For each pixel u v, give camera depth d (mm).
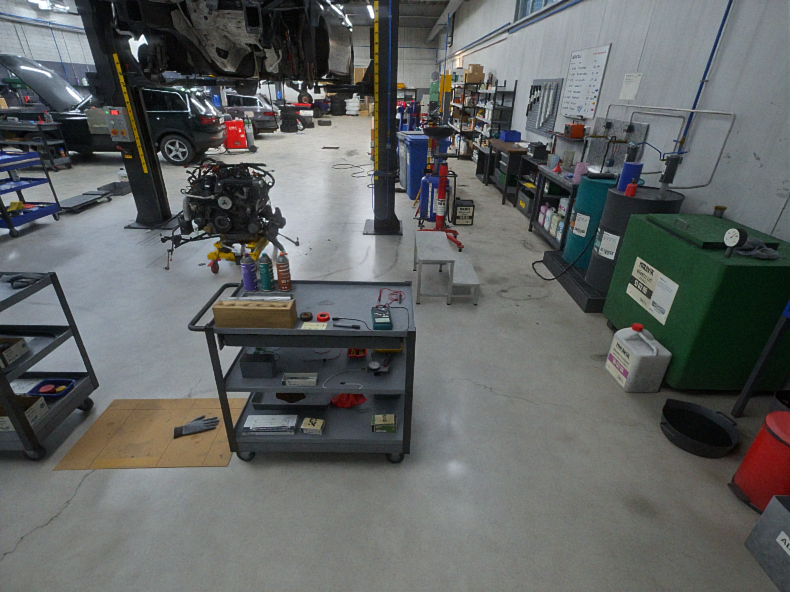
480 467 2196
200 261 4588
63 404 2255
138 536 1838
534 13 7460
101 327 3337
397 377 2031
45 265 4383
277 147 12674
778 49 2843
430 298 3926
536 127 7233
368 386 1965
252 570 1717
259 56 5224
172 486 2058
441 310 3720
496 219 6346
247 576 1697
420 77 26554
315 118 23259
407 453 2097
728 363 2611
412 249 5095
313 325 1838
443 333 3373
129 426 2397
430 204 5482
